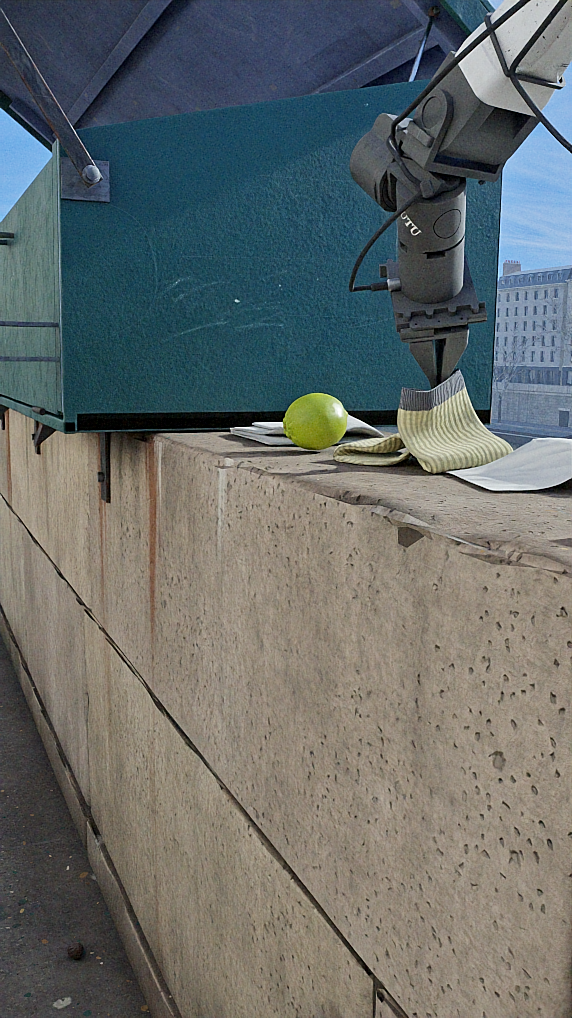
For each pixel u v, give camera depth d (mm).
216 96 1971
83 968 1407
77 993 1349
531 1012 484
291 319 1221
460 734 534
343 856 694
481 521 569
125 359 1136
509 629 486
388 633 611
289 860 800
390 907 628
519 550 491
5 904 1570
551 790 460
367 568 634
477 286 1336
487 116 638
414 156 677
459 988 551
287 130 1173
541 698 464
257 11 1587
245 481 846
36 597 2283
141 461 1205
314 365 1247
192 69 1927
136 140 1095
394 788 615
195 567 1007
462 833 539
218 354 1186
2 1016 1294
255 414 1222
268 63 1720
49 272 1162
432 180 695
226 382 1197
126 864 1455
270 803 835
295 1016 807
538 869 475
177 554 1070
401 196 701
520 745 482
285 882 810
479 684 513
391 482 732
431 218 700
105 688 1522
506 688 490
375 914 649
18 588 2639
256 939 891
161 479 1119
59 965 1412
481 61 620
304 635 741
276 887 831
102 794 1607
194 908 1096
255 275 1189
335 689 692
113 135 1083
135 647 1300
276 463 862
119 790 1466
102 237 1098
